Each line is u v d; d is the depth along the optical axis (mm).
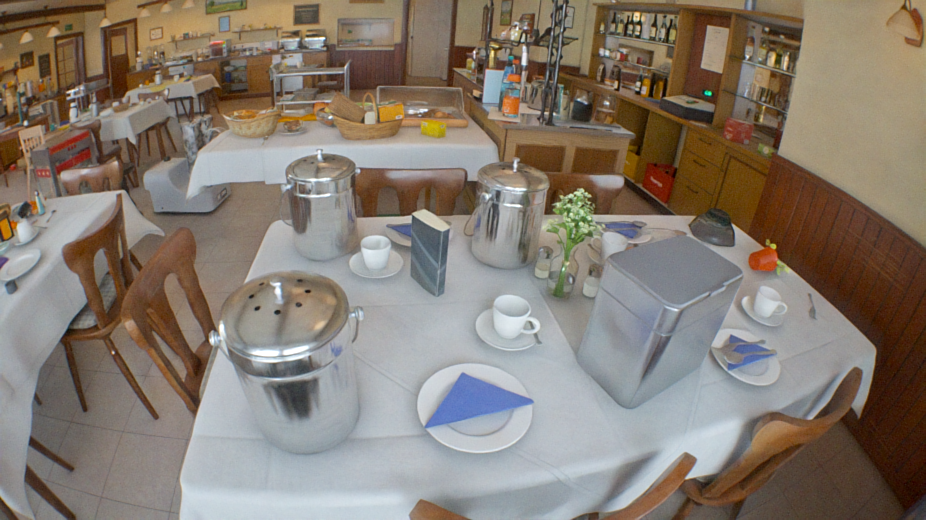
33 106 4286
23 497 523
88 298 1022
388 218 1333
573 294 1034
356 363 778
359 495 538
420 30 10007
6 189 3246
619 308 688
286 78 7366
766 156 2282
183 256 1042
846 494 1042
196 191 1993
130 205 1453
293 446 566
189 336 1757
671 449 636
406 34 8106
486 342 832
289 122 2198
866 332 1342
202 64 6813
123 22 6229
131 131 2946
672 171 3689
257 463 554
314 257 1075
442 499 560
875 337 1280
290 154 1987
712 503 786
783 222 1934
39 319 823
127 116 2916
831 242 1593
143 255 2318
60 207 1261
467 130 2434
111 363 1492
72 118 2852
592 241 1184
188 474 505
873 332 1296
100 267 1219
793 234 1862
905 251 1121
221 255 2414
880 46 1087
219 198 2998
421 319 911
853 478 1100
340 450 603
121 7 6046
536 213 1045
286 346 472
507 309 893
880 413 1169
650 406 716
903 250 1133
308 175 966
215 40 6758
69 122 2964
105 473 1019
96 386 1352
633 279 654
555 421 686
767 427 596
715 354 817
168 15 6531
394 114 2140
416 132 2315
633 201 3730
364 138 2105
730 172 2580
